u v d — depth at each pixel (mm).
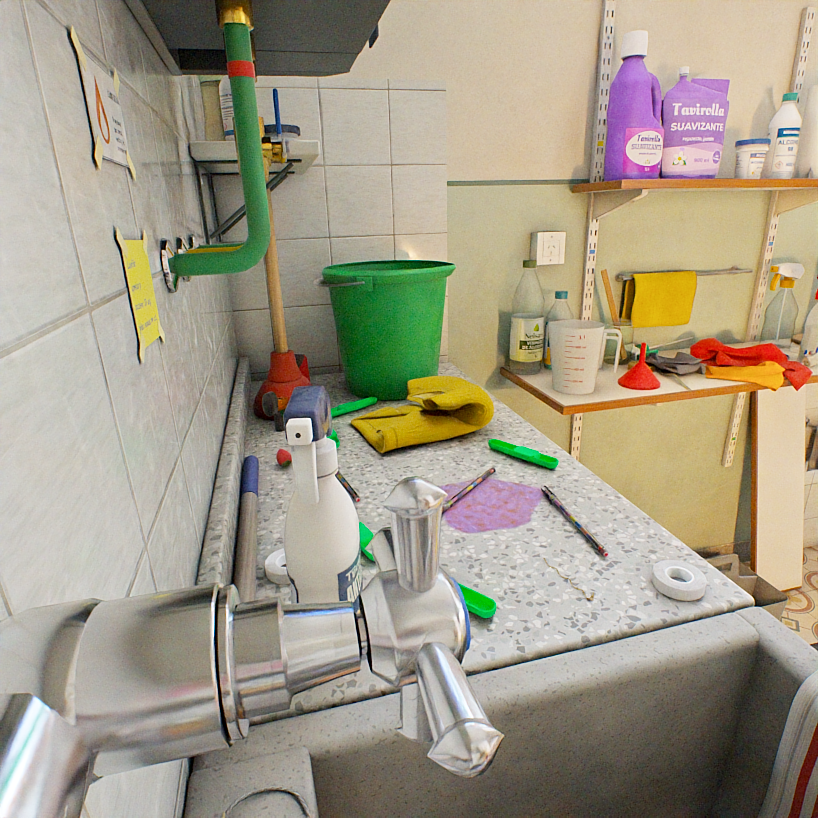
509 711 414
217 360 831
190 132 807
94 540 255
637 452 1653
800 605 1723
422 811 428
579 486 731
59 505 222
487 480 757
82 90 312
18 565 184
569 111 1258
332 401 1103
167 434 435
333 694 424
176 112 684
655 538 610
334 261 1241
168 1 457
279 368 1013
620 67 1143
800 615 1681
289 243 1204
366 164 1188
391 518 111
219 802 345
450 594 115
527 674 436
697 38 1274
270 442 910
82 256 284
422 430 865
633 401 1154
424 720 126
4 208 203
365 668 447
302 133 1136
